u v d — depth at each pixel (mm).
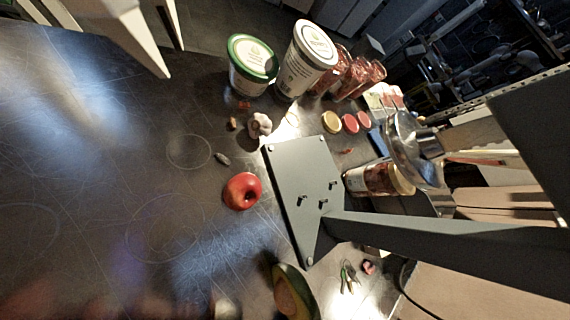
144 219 183
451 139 128
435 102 2278
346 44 3193
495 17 2445
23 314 127
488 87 2677
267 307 214
